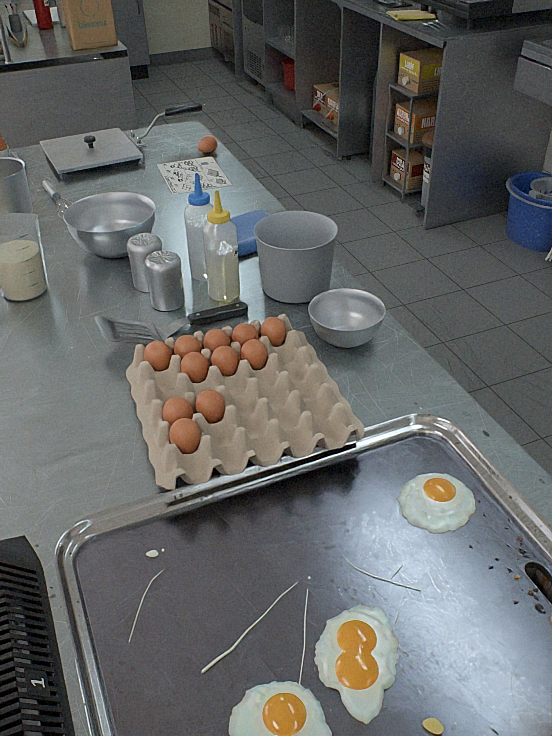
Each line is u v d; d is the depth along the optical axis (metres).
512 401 2.550
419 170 3.783
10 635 0.812
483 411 1.168
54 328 1.380
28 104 2.956
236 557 0.981
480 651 0.865
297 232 1.488
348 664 0.842
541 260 3.327
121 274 1.536
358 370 1.259
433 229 3.590
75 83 2.980
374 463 1.115
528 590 0.931
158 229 1.697
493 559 0.970
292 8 4.800
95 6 2.921
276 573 0.959
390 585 0.941
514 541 0.993
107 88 3.041
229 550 0.990
